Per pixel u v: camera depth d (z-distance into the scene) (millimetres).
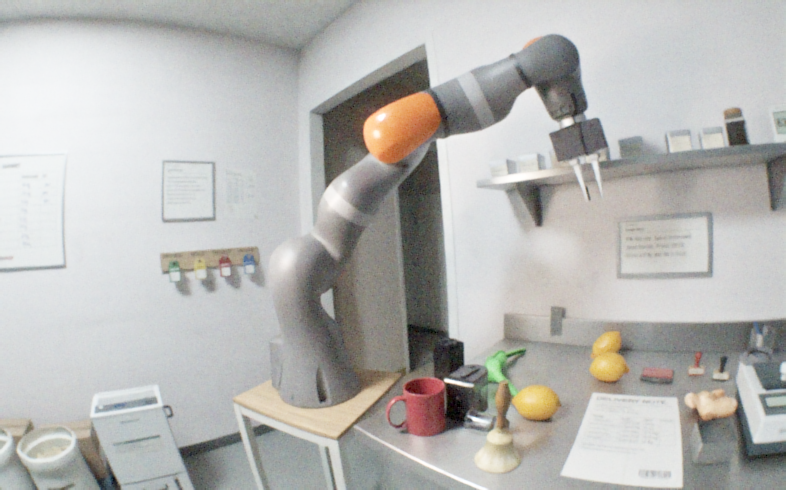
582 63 828
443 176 1263
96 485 688
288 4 1543
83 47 1044
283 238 2001
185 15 1390
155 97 1417
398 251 2715
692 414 373
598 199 846
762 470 140
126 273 1310
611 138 797
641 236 747
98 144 1197
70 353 1020
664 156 552
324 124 2255
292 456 1542
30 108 860
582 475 347
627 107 746
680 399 437
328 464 1067
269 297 1906
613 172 709
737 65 450
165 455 969
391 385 874
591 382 638
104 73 1173
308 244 800
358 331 2380
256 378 1787
